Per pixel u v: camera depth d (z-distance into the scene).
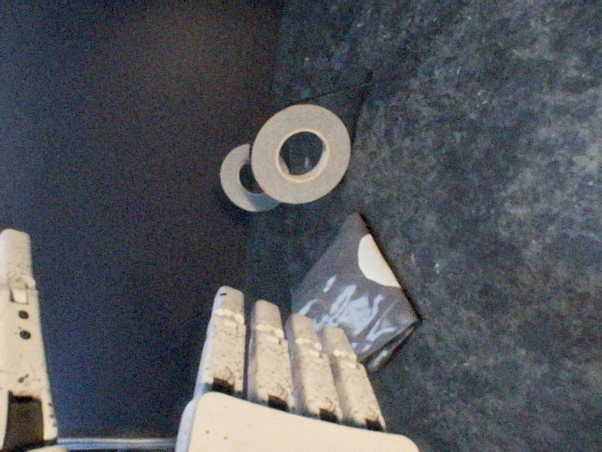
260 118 0.701
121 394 0.871
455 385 0.227
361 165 0.364
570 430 0.142
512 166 0.195
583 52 0.143
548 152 0.169
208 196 0.732
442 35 0.246
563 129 0.158
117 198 0.670
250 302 0.763
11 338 0.076
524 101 0.182
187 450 0.077
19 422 0.063
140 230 0.713
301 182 0.382
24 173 0.579
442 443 0.228
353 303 0.304
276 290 0.603
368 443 0.104
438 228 0.259
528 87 0.178
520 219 0.189
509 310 0.192
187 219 0.738
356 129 0.374
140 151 0.650
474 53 0.217
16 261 0.100
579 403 0.140
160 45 0.581
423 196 0.275
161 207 0.709
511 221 0.196
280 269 0.587
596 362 0.135
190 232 0.751
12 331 0.078
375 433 0.110
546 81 0.166
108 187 0.655
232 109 0.676
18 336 0.078
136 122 0.626
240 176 0.737
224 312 0.162
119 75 0.578
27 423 0.064
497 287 0.203
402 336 0.282
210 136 0.684
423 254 0.274
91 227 0.674
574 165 0.153
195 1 0.566
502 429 0.181
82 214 0.656
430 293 0.263
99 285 0.728
